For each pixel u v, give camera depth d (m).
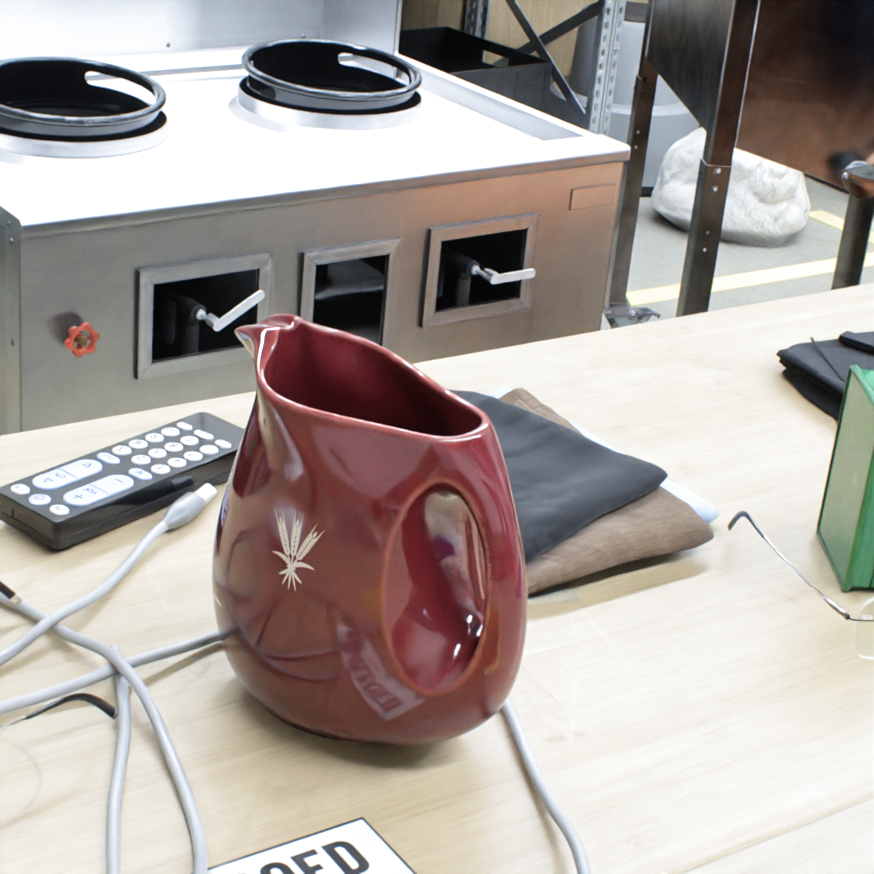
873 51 2.751
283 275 2.345
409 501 0.679
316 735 0.746
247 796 0.708
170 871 0.663
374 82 2.879
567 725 0.773
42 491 0.885
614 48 4.252
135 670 0.784
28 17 2.844
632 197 3.445
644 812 0.721
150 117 2.487
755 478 1.018
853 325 1.264
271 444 0.701
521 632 0.702
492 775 0.735
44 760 0.718
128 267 2.201
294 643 0.712
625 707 0.790
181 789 0.701
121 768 0.709
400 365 0.738
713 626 0.862
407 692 0.703
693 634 0.853
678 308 2.938
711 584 0.900
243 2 3.062
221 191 2.246
